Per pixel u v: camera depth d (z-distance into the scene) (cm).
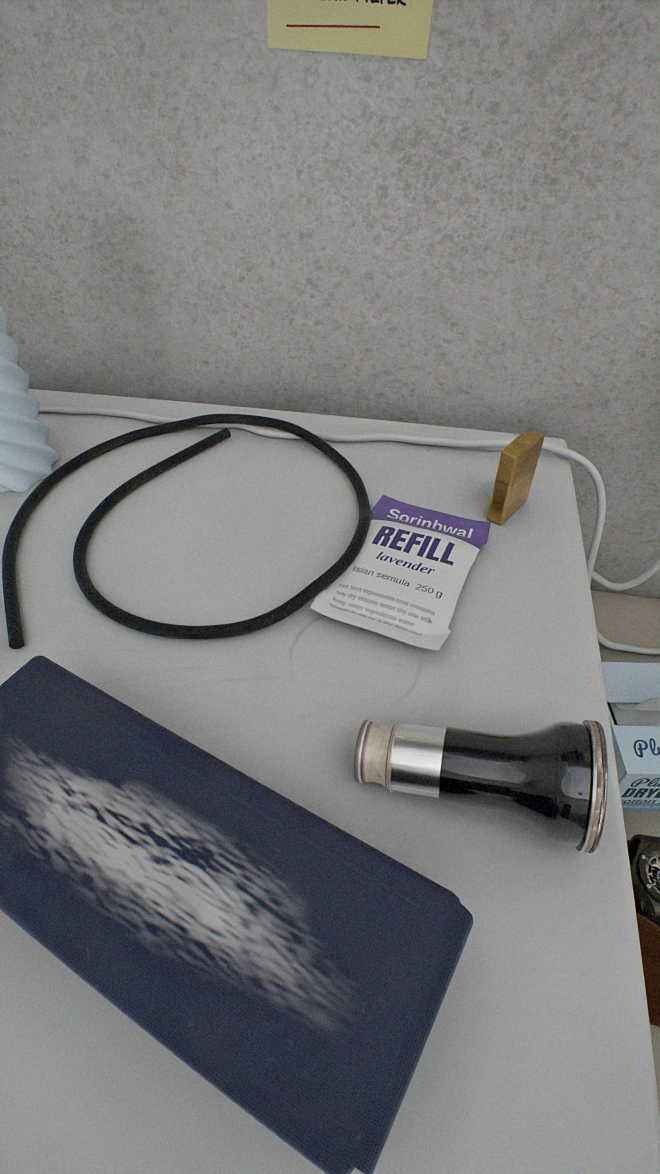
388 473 44.8
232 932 18.9
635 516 56.7
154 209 45.4
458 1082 19.4
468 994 21.3
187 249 47.1
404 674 31.6
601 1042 20.2
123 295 50.9
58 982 21.5
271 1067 16.4
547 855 24.8
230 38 36.9
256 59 37.4
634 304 43.6
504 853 24.9
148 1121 18.7
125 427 49.9
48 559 38.2
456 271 44.5
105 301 51.6
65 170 44.4
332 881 20.1
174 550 38.7
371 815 26.2
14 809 21.8
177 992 17.7
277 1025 17.1
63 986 21.4
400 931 18.9
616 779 27.4
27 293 52.4
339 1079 16.2
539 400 50.5
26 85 40.7
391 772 25.0
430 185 40.8
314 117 39.2
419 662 32.2
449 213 41.8
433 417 53.6
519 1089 19.3
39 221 47.6
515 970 21.8
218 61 37.9
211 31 36.8
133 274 49.4
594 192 39.1
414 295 46.3
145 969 18.2
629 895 23.7
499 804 23.9
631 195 38.8
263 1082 16.2
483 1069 19.7
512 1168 17.8
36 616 34.7
